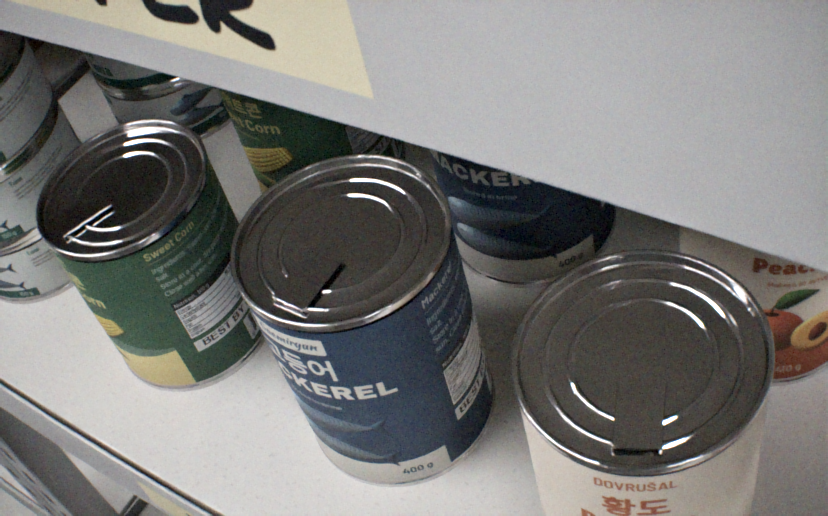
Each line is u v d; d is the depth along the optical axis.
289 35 0.144
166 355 0.448
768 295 0.367
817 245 0.117
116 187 0.429
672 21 0.105
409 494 0.412
